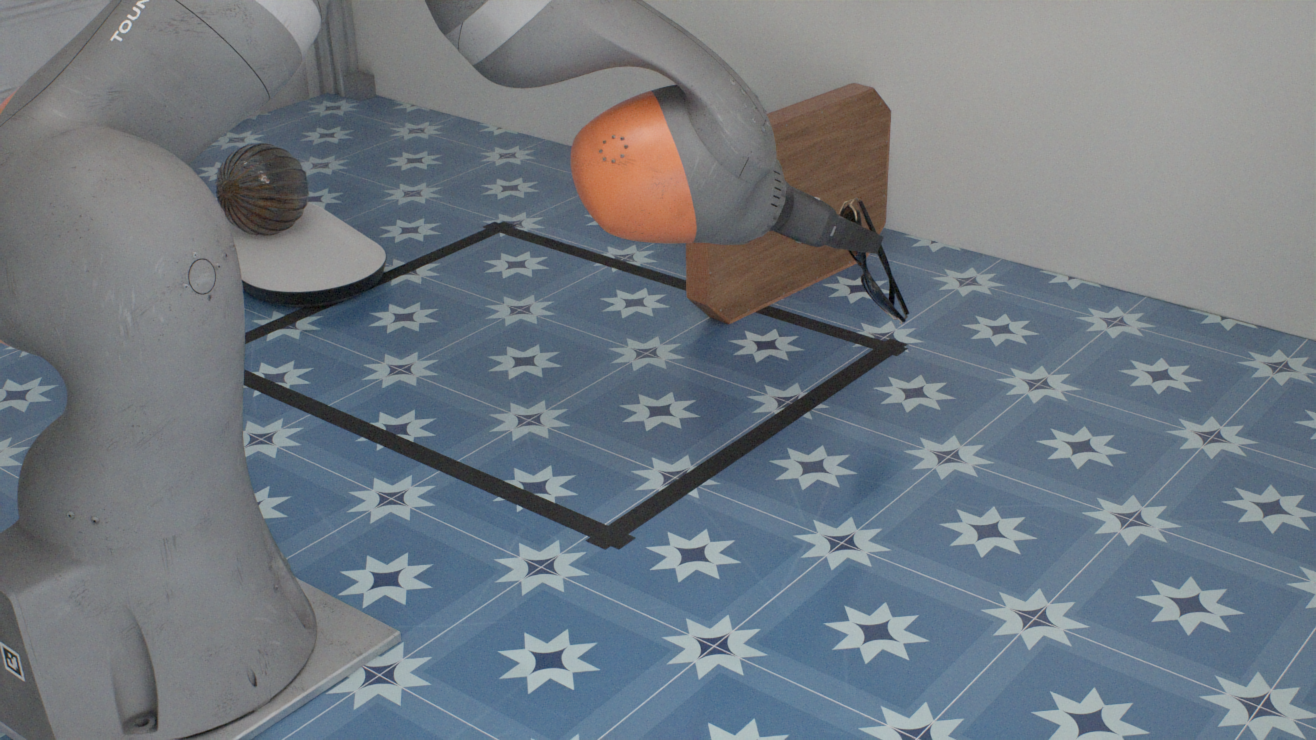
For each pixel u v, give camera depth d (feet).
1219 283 6.192
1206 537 4.873
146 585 3.942
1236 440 5.389
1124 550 4.816
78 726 3.958
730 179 4.466
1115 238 6.393
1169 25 5.931
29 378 5.887
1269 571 4.711
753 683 4.278
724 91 4.408
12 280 3.567
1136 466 5.247
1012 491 5.119
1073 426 5.485
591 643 4.441
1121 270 6.430
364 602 4.624
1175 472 5.211
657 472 5.247
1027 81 6.373
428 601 4.625
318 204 7.394
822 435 5.450
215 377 3.798
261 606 4.166
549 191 7.508
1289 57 5.705
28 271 3.546
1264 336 6.079
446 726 4.137
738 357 5.973
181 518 3.928
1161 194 6.202
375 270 6.484
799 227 5.009
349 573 4.754
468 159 7.907
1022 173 6.541
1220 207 6.074
